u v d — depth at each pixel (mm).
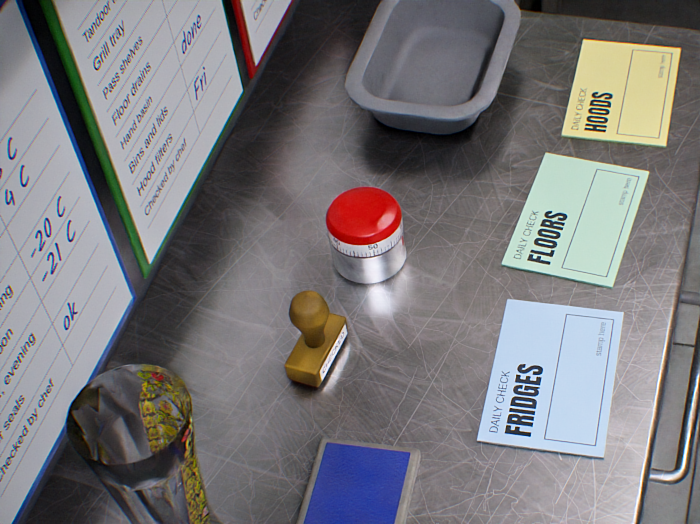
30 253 796
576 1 2716
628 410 938
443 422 940
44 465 861
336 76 1205
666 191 1083
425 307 1013
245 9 1075
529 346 978
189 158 1010
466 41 1224
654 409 938
